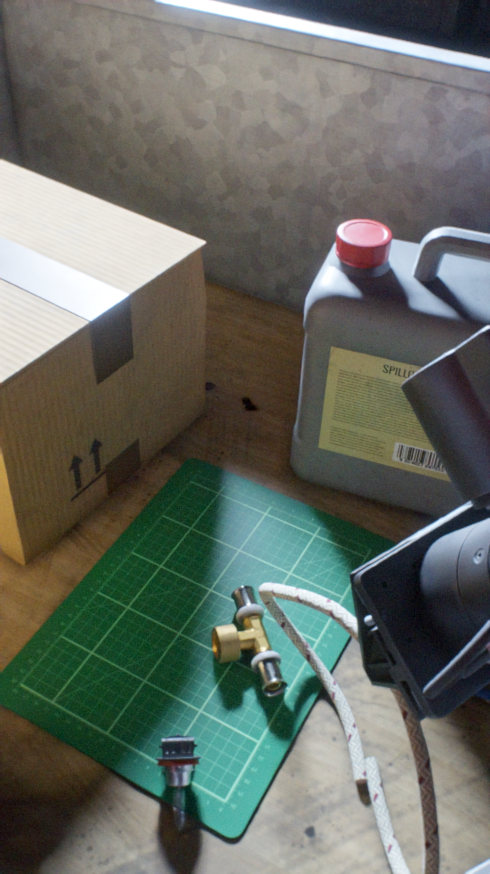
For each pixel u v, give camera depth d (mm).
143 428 822
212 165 993
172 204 1055
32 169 1138
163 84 962
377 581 401
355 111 869
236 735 642
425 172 869
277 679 654
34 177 862
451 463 353
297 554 771
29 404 665
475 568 370
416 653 396
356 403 753
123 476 826
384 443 771
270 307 1057
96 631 706
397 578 406
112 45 966
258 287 1064
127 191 1079
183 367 837
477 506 355
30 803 604
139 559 761
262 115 923
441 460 362
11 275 730
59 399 695
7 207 816
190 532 786
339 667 690
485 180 843
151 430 836
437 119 832
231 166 980
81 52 992
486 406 335
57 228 790
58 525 769
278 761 629
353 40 824
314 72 866
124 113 1012
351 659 696
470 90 794
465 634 384
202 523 794
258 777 619
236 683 674
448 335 680
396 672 406
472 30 3347
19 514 713
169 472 845
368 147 884
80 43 985
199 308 816
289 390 941
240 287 1078
